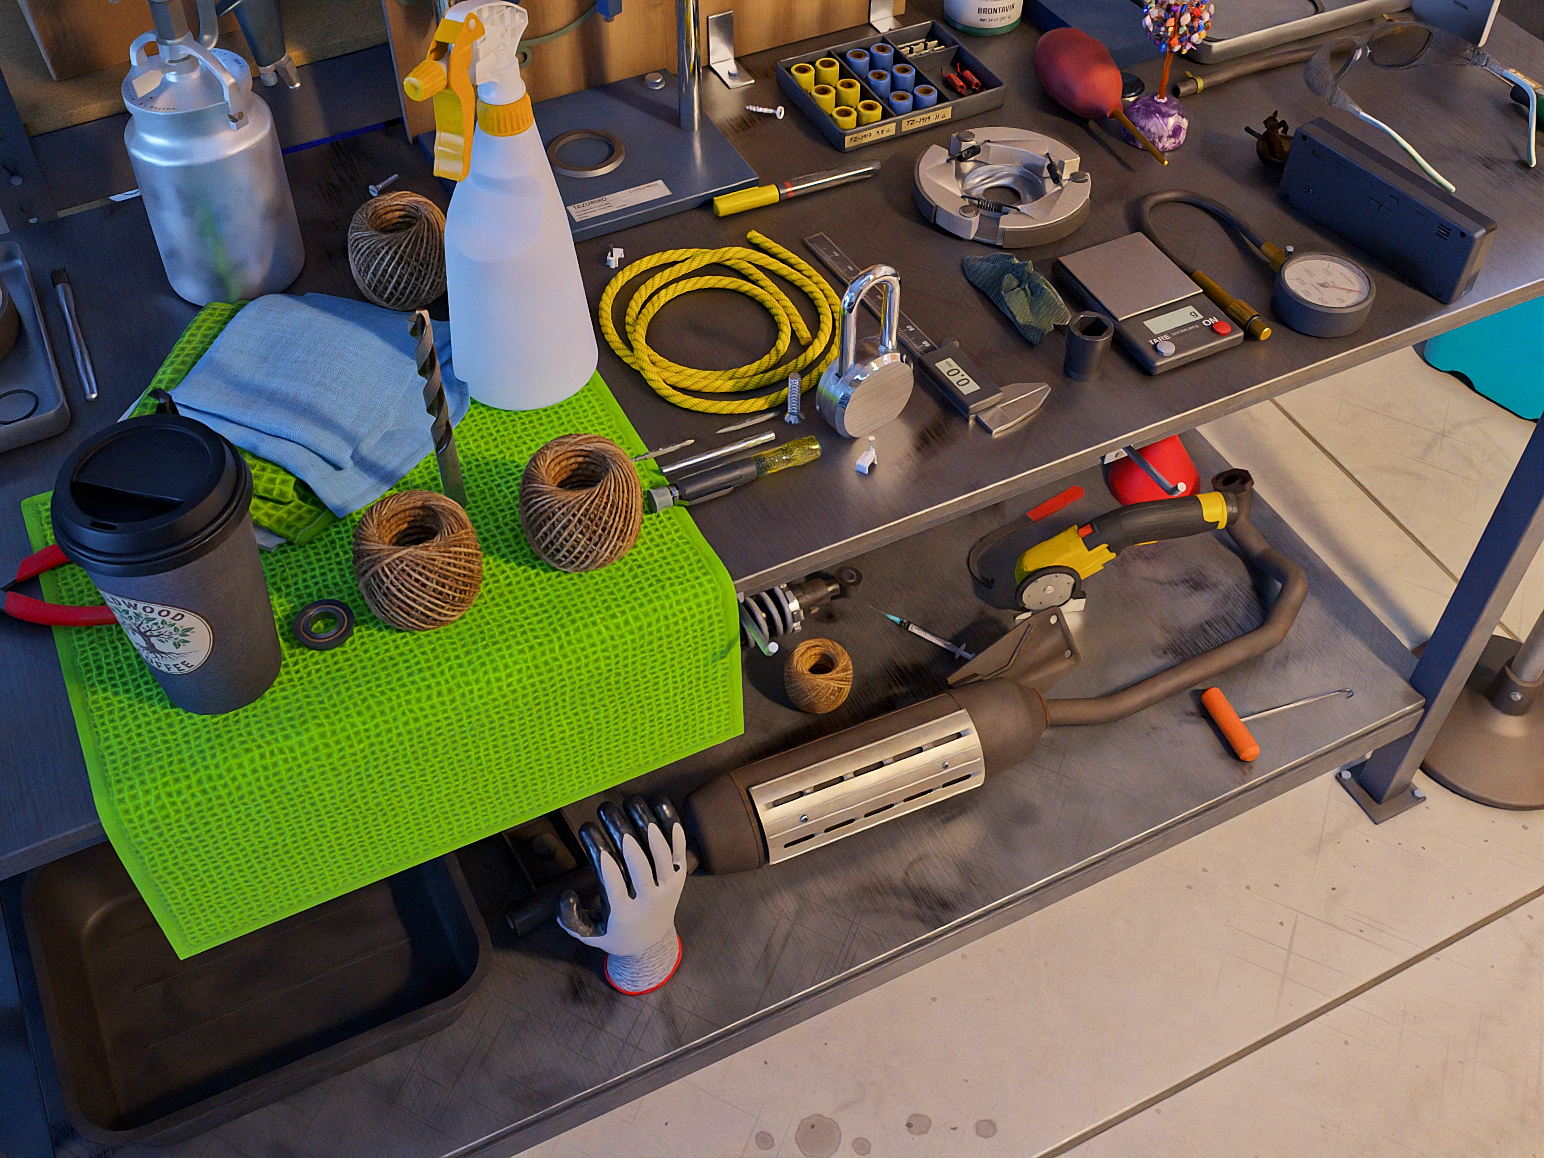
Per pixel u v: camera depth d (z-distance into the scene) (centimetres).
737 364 104.7
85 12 116.5
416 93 81.9
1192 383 103.4
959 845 155.6
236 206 102.7
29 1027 142.9
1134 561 179.9
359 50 123.8
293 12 125.3
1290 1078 160.2
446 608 87.9
